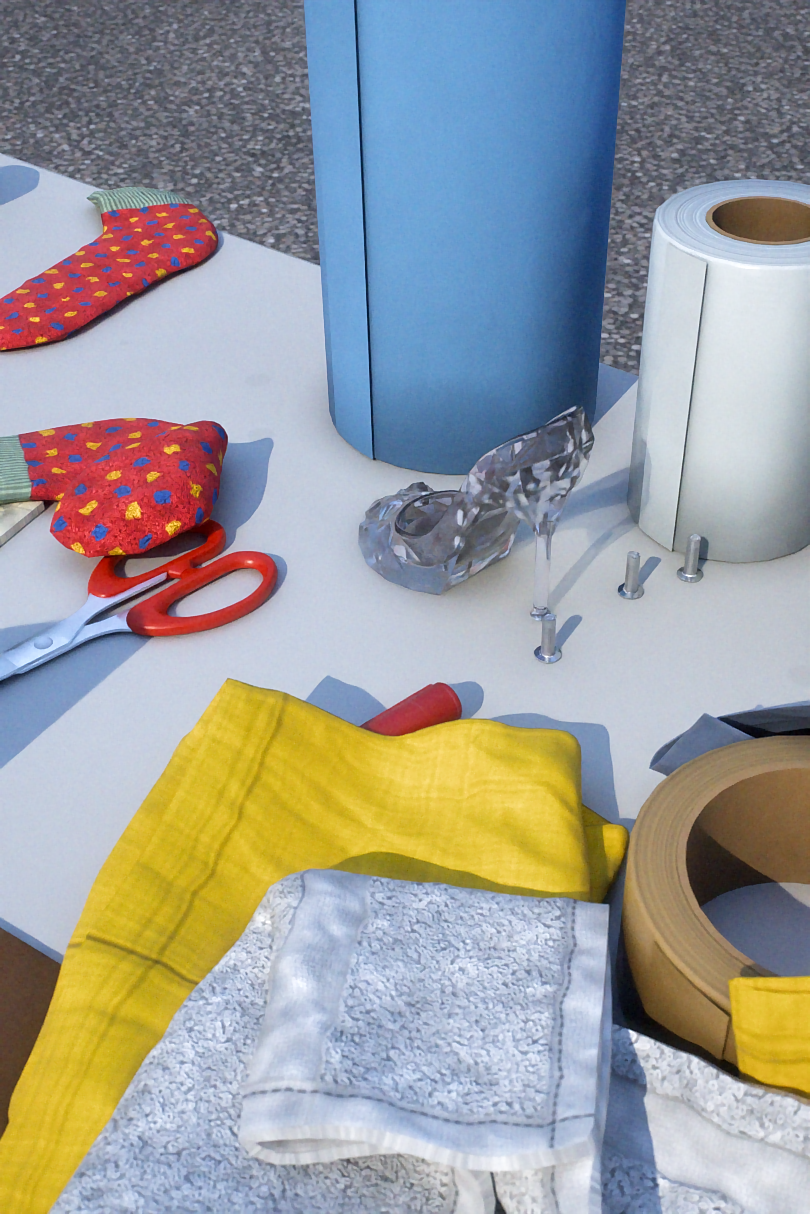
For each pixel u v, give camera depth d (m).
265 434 0.641
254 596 0.534
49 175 0.899
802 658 0.509
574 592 0.543
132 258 0.775
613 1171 0.340
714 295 0.493
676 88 3.291
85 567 0.561
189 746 0.429
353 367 0.601
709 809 0.390
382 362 0.588
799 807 0.406
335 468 0.617
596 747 0.474
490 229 0.541
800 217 0.523
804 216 0.521
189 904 0.396
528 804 0.416
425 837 0.427
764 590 0.542
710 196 0.529
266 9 3.877
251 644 0.521
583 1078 0.324
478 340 0.570
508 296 0.560
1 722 0.489
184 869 0.402
